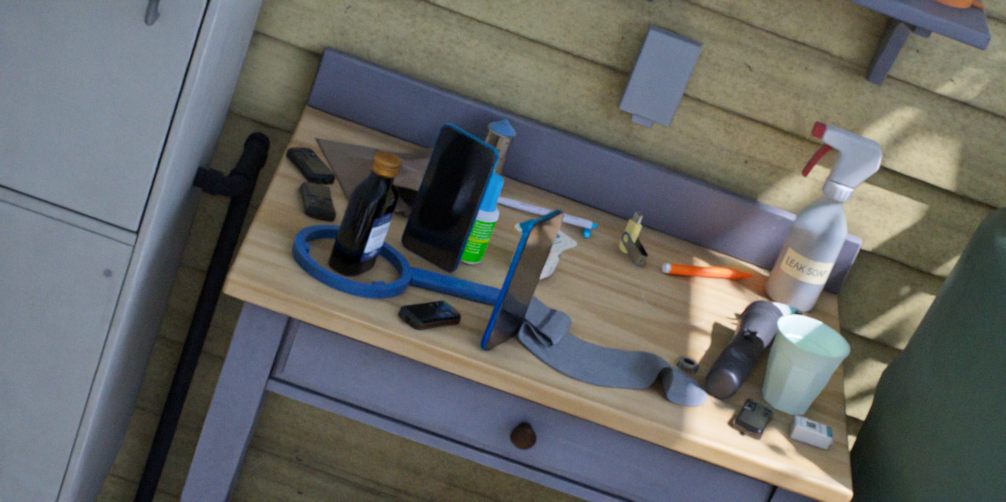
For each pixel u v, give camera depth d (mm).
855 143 2903
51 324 2587
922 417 2647
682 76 2943
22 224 2537
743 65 2983
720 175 3045
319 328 2609
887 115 2999
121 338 2637
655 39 2924
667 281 2932
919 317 3116
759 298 2983
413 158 2975
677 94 2953
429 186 2723
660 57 2934
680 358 2744
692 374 2738
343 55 2980
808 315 2990
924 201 3048
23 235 2542
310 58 3021
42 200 2527
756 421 2664
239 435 2672
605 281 2871
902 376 2723
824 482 2623
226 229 3077
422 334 2595
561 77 3007
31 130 2487
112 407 2851
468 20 2986
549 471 2672
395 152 2979
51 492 2679
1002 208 2780
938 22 2727
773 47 2973
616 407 2605
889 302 3110
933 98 2989
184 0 2414
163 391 3237
